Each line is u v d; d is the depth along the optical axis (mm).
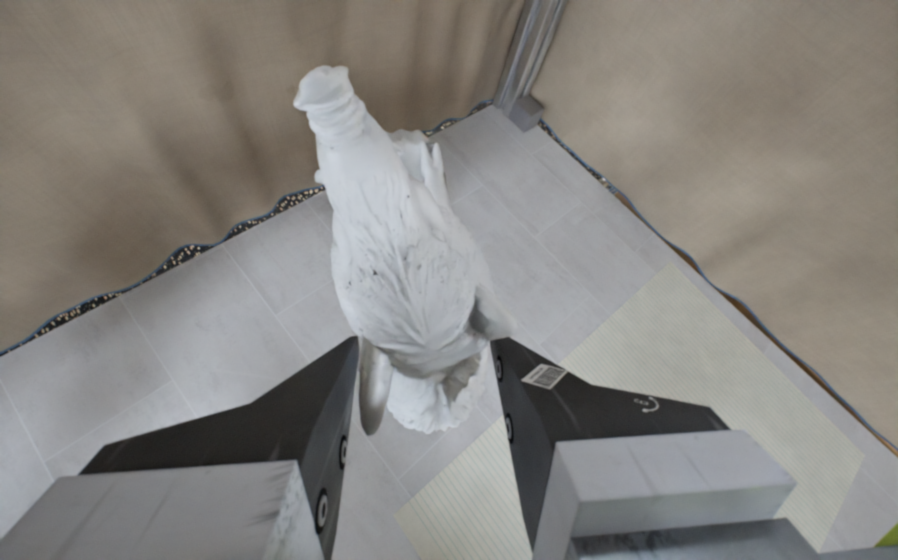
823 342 503
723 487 59
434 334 97
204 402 381
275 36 322
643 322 519
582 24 507
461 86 558
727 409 488
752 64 397
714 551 60
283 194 491
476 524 381
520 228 547
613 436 71
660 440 67
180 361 393
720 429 73
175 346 398
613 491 58
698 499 60
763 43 382
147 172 332
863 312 449
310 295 448
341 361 103
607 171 609
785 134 407
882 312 435
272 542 52
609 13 473
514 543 381
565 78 571
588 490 58
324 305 446
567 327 494
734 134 440
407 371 108
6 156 256
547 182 595
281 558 55
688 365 504
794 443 486
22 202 281
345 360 103
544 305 502
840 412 519
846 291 450
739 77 412
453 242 114
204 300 423
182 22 267
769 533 62
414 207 99
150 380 380
